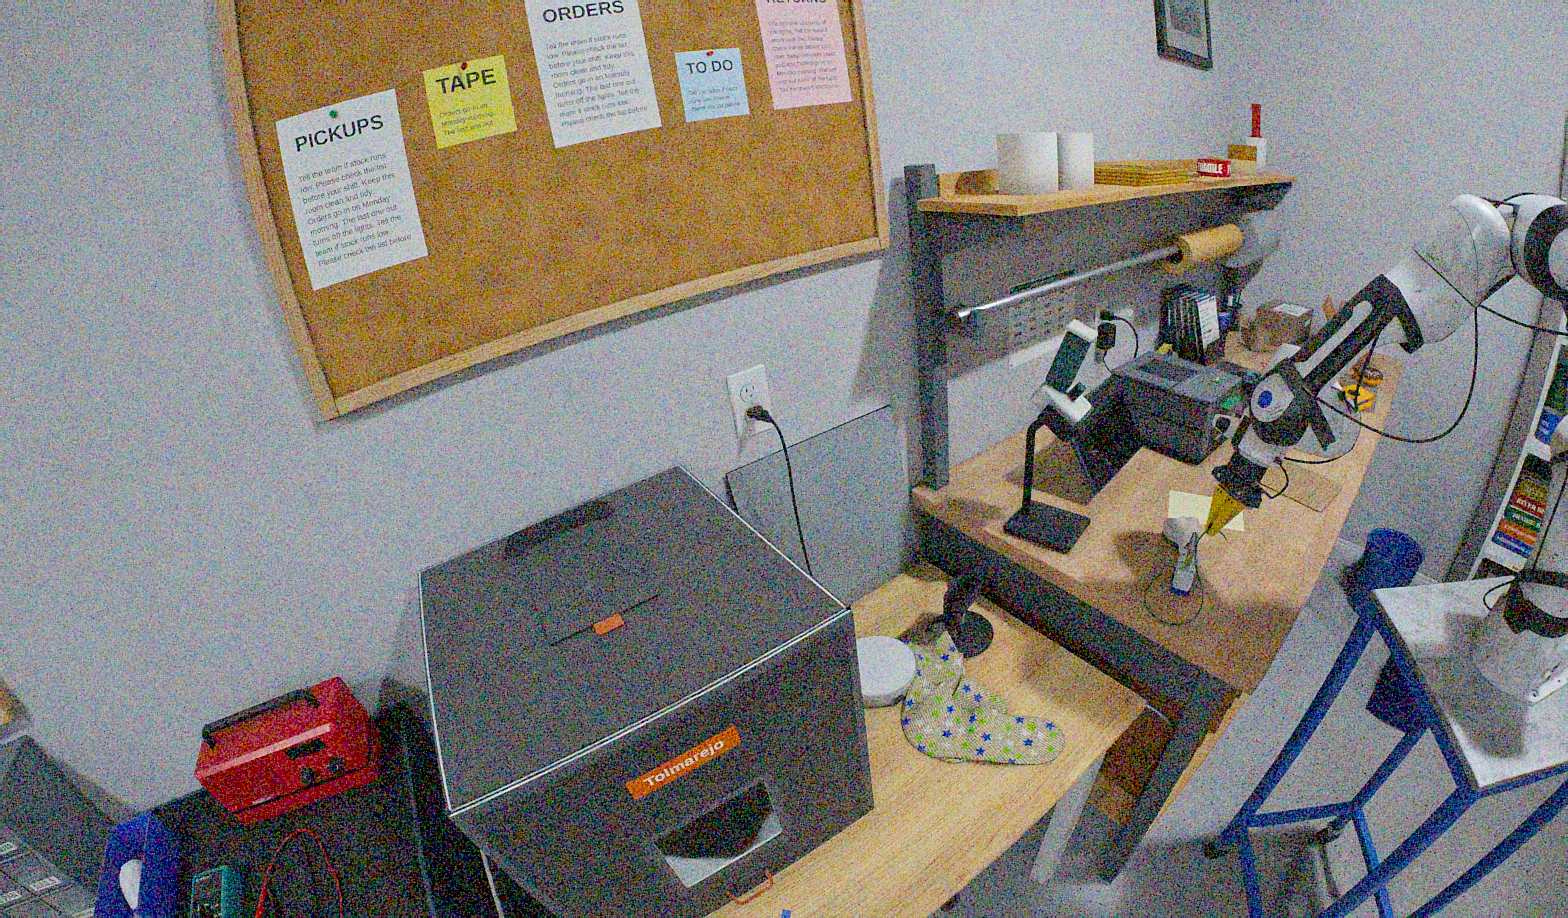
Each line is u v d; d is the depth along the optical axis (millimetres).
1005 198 877
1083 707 867
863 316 1046
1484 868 469
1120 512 1071
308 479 618
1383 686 1282
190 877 435
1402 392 1536
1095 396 1152
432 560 751
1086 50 1152
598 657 554
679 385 892
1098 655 1056
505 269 679
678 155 752
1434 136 1118
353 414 633
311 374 571
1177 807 1285
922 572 1234
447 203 610
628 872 534
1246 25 1496
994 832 710
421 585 686
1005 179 920
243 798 526
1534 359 999
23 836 275
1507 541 1088
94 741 449
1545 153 800
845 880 681
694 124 748
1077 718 851
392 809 601
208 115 407
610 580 657
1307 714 849
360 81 496
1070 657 965
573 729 474
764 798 804
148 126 362
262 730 564
